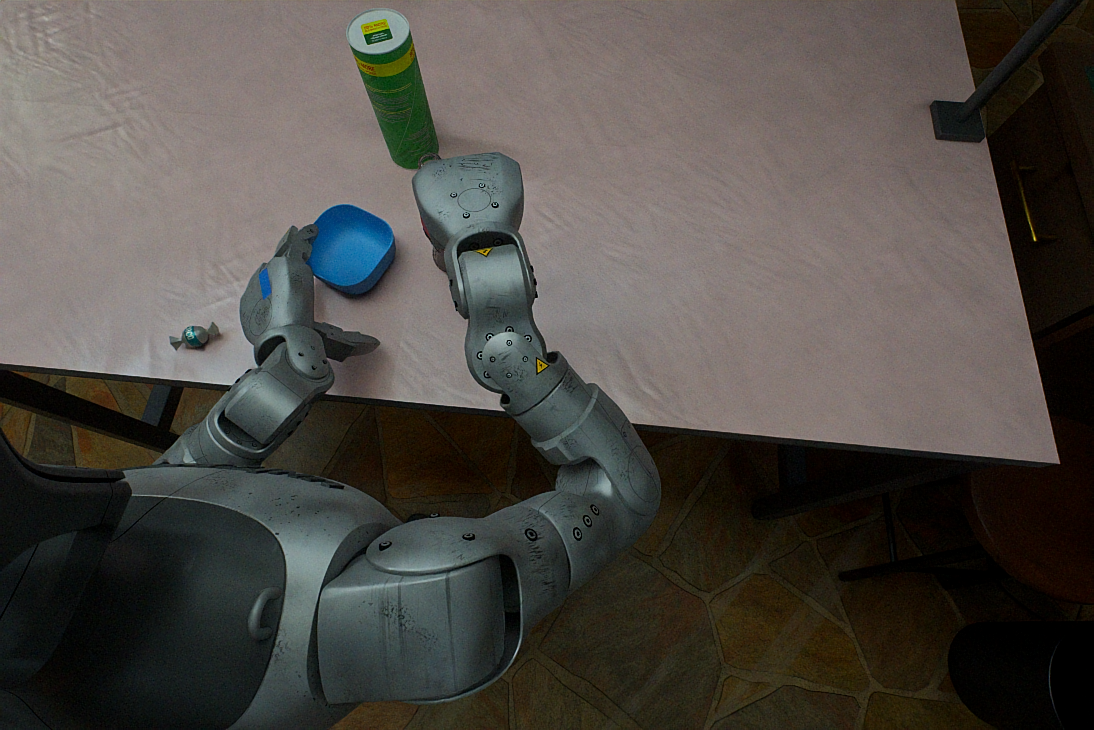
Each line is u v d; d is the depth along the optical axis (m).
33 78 0.799
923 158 0.744
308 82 0.795
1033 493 0.891
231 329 0.659
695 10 0.843
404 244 0.700
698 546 1.343
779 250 0.695
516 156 0.748
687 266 0.687
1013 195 0.927
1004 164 0.951
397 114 0.649
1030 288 0.880
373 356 0.647
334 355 0.573
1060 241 0.832
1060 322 0.828
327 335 0.552
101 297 0.675
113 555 0.233
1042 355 0.893
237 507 0.284
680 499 1.381
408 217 0.714
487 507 1.376
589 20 0.836
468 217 0.403
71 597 0.203
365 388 0.633
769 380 0.635
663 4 0.848
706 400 0.627
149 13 0.844
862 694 1.234
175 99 0.784
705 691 1.235
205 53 0.815
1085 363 0.909
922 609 1.292
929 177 0.733
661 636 1.274
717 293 0.674
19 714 0.229
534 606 0.305
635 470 0.413
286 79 0.797
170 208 0.720
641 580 1.316
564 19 0.837
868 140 0.755
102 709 0.226
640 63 0.806
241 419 0.435
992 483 0.897
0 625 0.202
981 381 0.634
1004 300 0.670
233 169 0.741
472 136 0.760
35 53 0.816
